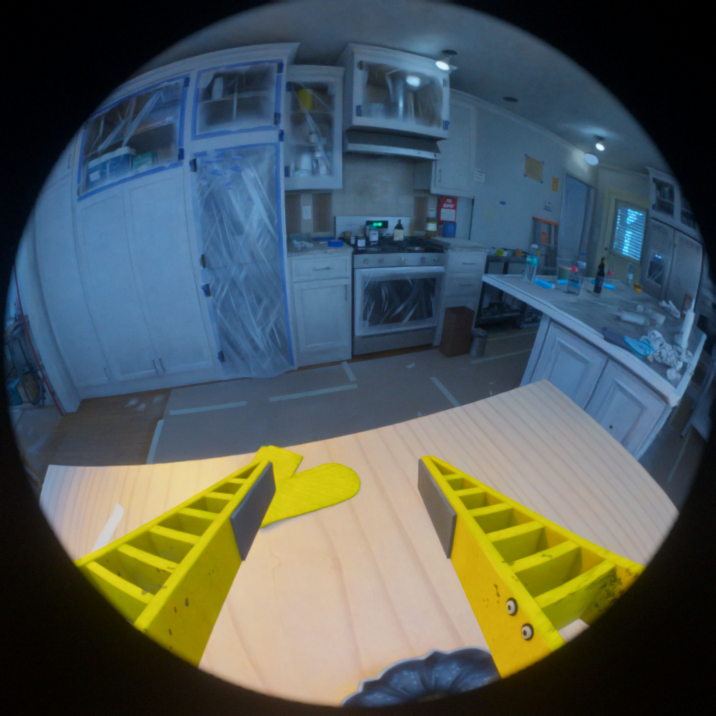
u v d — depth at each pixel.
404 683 0.188
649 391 0.611
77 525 0.308
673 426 1.371
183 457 1.382
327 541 0.435
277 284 1.808
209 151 1.270
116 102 0.759
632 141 1.276
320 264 1.884
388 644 0.264
